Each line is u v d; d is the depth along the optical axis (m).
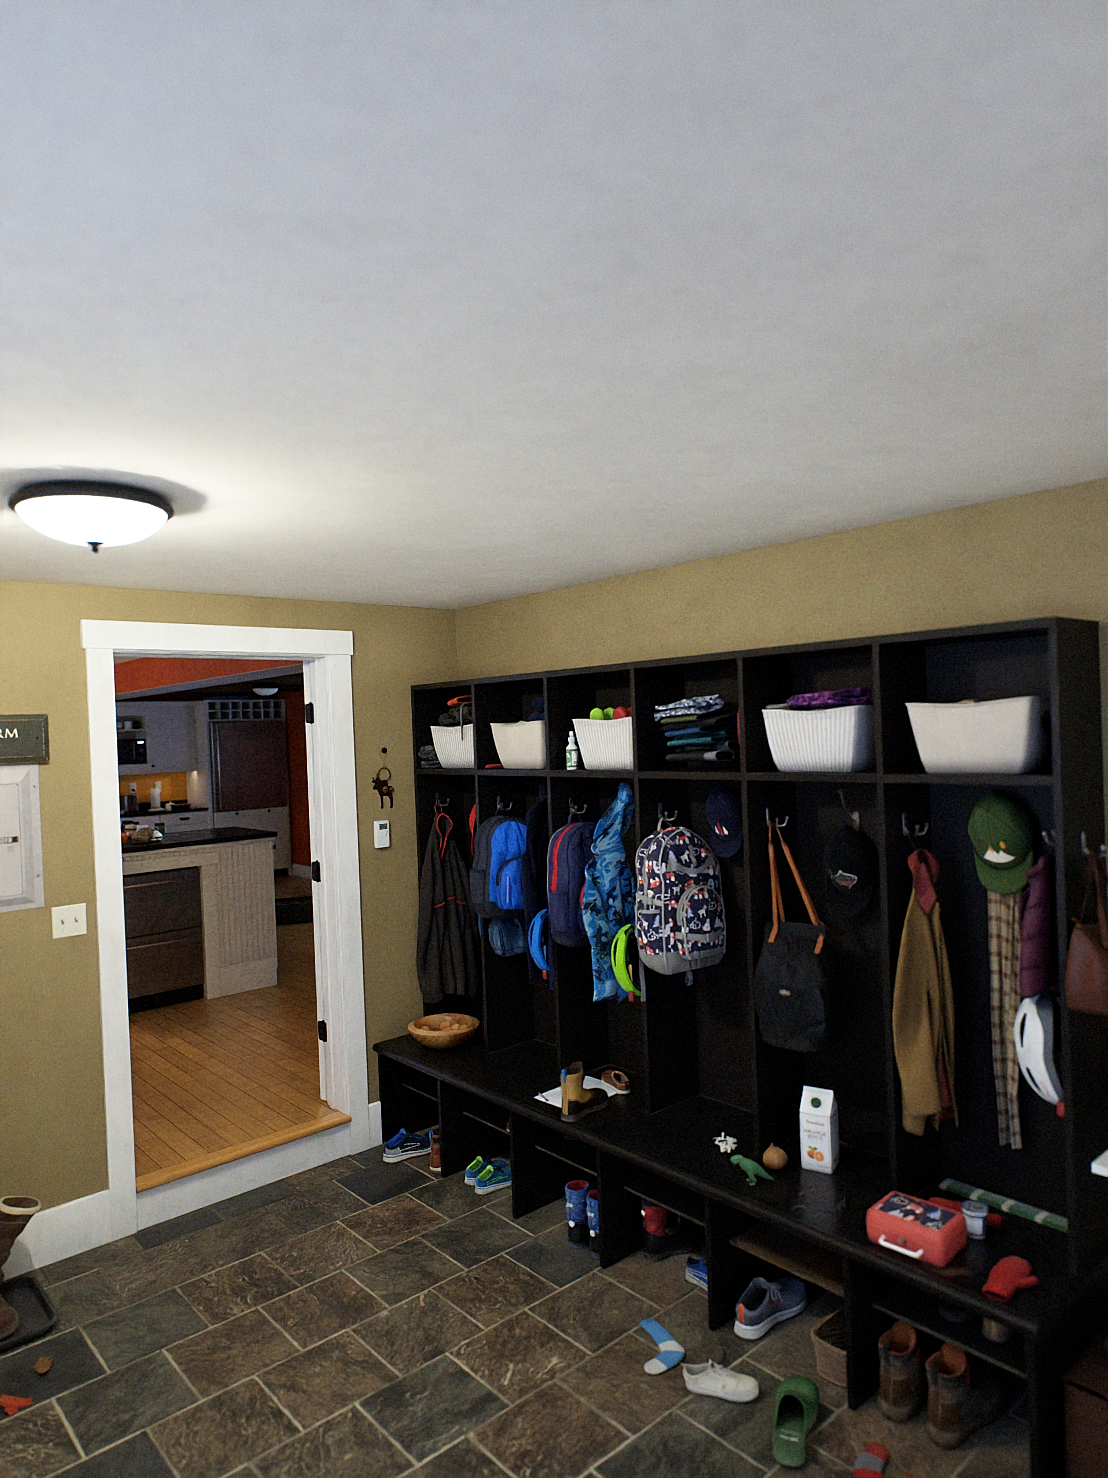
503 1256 3.367
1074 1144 2.355
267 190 1.046
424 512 2.595
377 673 4.372
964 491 2.589
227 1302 3.152
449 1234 3.528
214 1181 3.832
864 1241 2.539
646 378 1.655
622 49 0.849
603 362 1.575
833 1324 2.790
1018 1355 2.373
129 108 0.902
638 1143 3.187
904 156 1.027
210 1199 3.820
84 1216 3.505
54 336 1.396
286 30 0.811
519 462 2.145
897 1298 2.624
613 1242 3.290
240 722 11.284
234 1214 3.736
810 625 3.170
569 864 3.631
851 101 0.932
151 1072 4.874
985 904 2.758
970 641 2.724
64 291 1.259
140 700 11.238
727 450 2.113
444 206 1.091
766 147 1.002
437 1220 3.634
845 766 2.824
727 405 1.813
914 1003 2.684
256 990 6.393
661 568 3.652
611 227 1.150
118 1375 2.808
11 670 3.393
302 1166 4.082
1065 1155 2.364
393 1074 4.366
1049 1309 2.221
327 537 2.871
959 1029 2.829
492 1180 3.841
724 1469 2.367
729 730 3.302
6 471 2.064
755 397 1.774
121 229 1.113
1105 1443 2.138
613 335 1.468
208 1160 3.824
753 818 3.074
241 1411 2.638
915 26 0.834
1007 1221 2.612
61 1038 3.480
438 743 4.355
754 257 1.238
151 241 1.142
